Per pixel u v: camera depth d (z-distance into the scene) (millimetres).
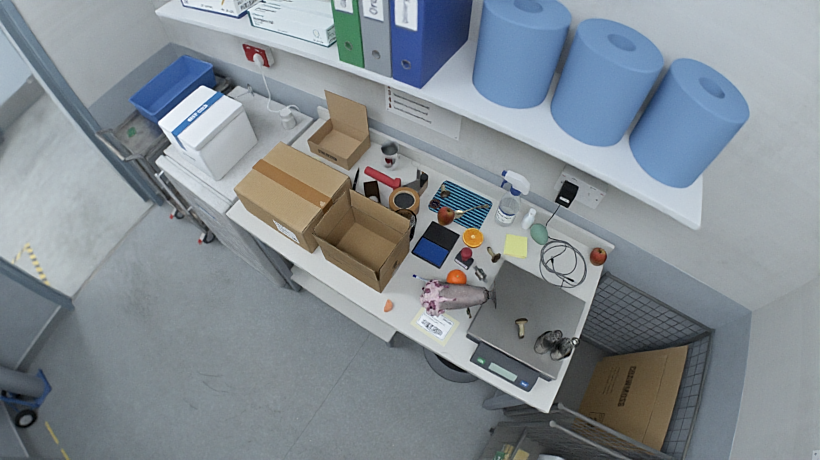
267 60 1415
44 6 1100
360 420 1639
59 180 2527
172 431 1555
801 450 474
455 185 1336
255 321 1913
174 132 1230
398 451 1556
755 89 533
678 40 582
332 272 1163
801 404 543
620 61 529
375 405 1680
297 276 1851
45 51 1209
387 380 1749
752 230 748
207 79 1662
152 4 1619
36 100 3306
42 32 1151
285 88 1565
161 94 1711
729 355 938
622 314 1343
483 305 1044
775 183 623
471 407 1665
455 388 1720
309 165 1220
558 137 700
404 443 1577
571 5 674
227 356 1799
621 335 1532
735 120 463
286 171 1208
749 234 762
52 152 2737
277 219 1118
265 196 1155
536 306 1036
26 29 1067
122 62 1636
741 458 643
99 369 1699
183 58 1735
